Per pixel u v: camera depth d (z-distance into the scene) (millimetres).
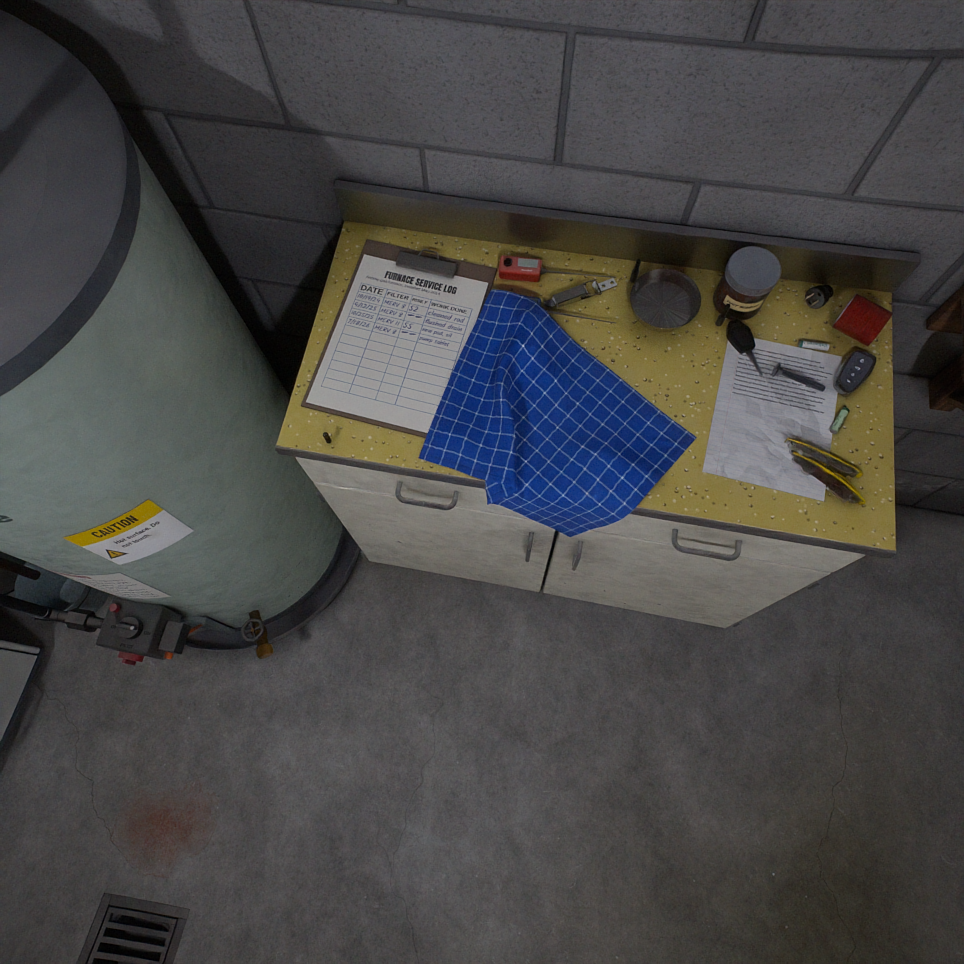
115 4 938
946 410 1328
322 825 1652
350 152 1086
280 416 1321
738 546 1090
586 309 1128
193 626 1724
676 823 1636
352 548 1883
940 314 1152
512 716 1725
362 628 1809
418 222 1169
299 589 1721
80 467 889
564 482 1019
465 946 1562
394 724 1725
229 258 1409
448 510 1242
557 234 1132
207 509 1166
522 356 1070
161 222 876
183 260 933
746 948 1551
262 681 1770
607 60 869
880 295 1121
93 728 1742
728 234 1080
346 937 1573
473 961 1552
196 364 976
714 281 1139
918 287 1131
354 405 1072
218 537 1255
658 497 1012
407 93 967
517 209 1108
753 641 1776
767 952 1548
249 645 1799
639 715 1720
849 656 1758
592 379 1082
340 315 1130
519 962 1549
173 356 919
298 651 1793
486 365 1094
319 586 1814
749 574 1251
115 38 984
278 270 1414
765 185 999
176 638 1450
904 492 1818
